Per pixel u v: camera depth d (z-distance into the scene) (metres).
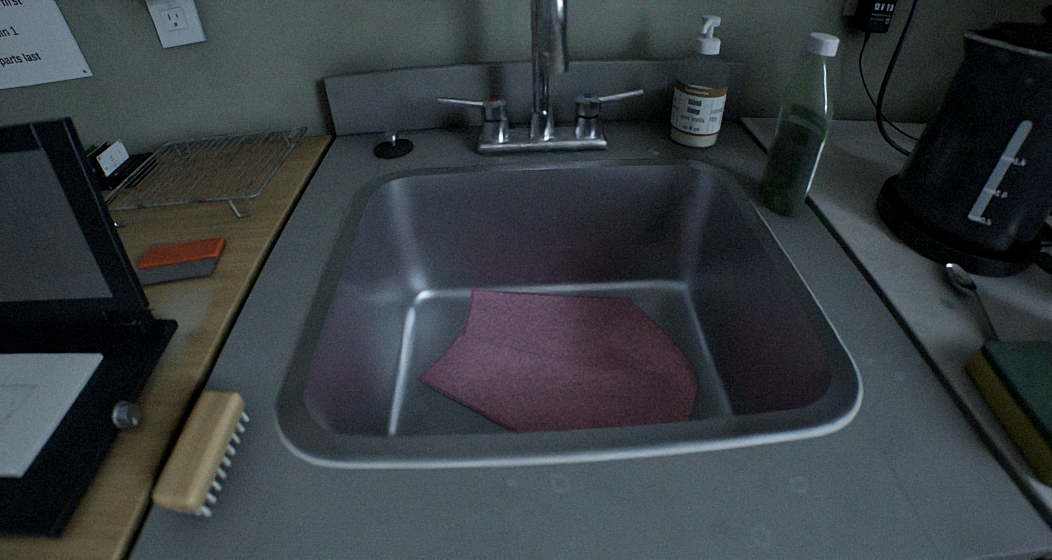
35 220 0.335
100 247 0.350
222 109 0.697
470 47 0.665
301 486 0.306
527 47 0.668
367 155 0.658
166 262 0.484
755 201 0.545
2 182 0.317
